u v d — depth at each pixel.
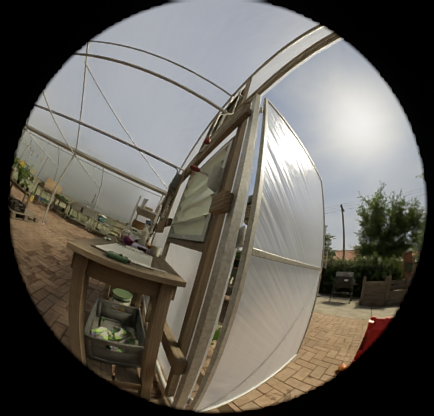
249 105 0.874
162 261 0.658
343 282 2.836
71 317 0.184
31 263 0.512
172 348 0.333
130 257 0.432
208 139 0.735
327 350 0.649
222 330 0.334
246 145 0.576
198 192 0.909
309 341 0.934
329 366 0.391
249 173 0.535
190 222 0.803
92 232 4.673
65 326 0.324
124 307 0.622
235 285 0.392
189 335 0.384
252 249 0.439
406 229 3.701
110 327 0.479
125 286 0.332
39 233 1.178
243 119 0.721
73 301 0.210
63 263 1.077
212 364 0.273
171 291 0.389
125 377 0.190
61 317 0.363
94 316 0.454
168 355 0.318
